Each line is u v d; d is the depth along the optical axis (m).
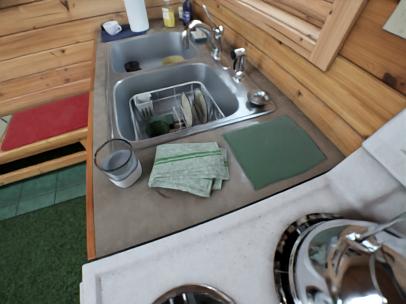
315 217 0.352
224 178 0.441
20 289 0.972
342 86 0.435
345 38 0.385
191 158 0.454
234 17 0.791
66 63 1.186
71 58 1.175
